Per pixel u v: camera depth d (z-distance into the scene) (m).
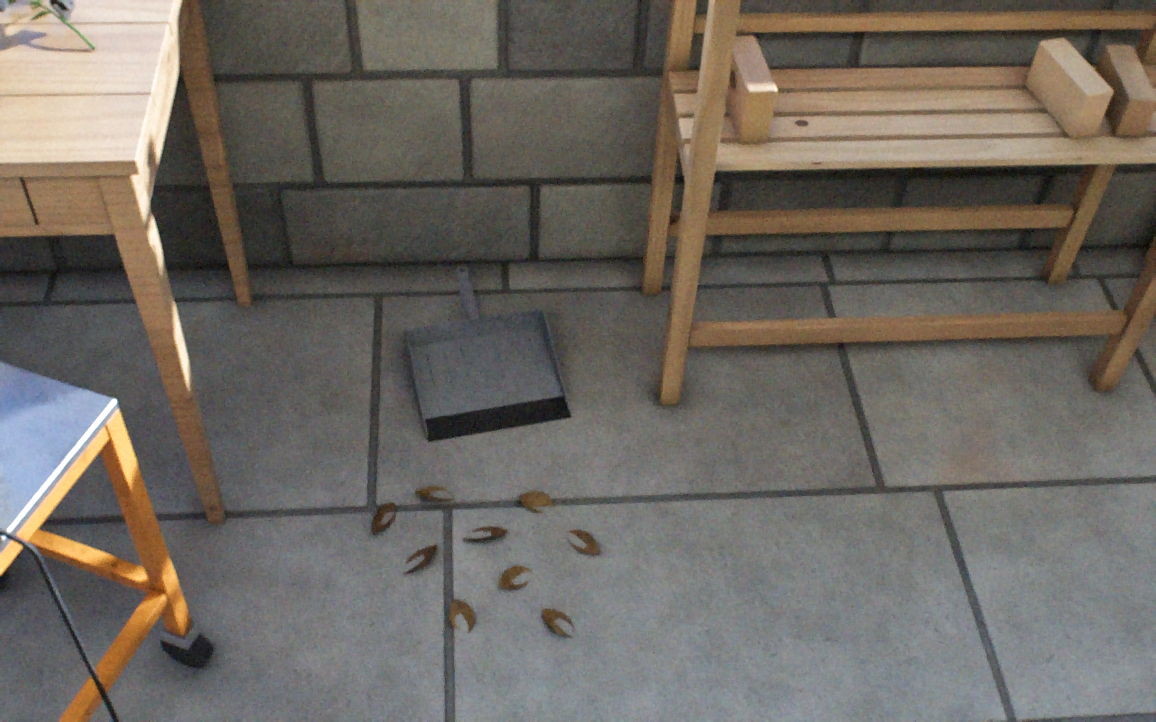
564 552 1.994
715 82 1.710
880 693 1.854
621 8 2.024
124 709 1.791
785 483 2.101
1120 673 1.891
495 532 2.012
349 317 2.312
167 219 2.277
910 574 1.992
